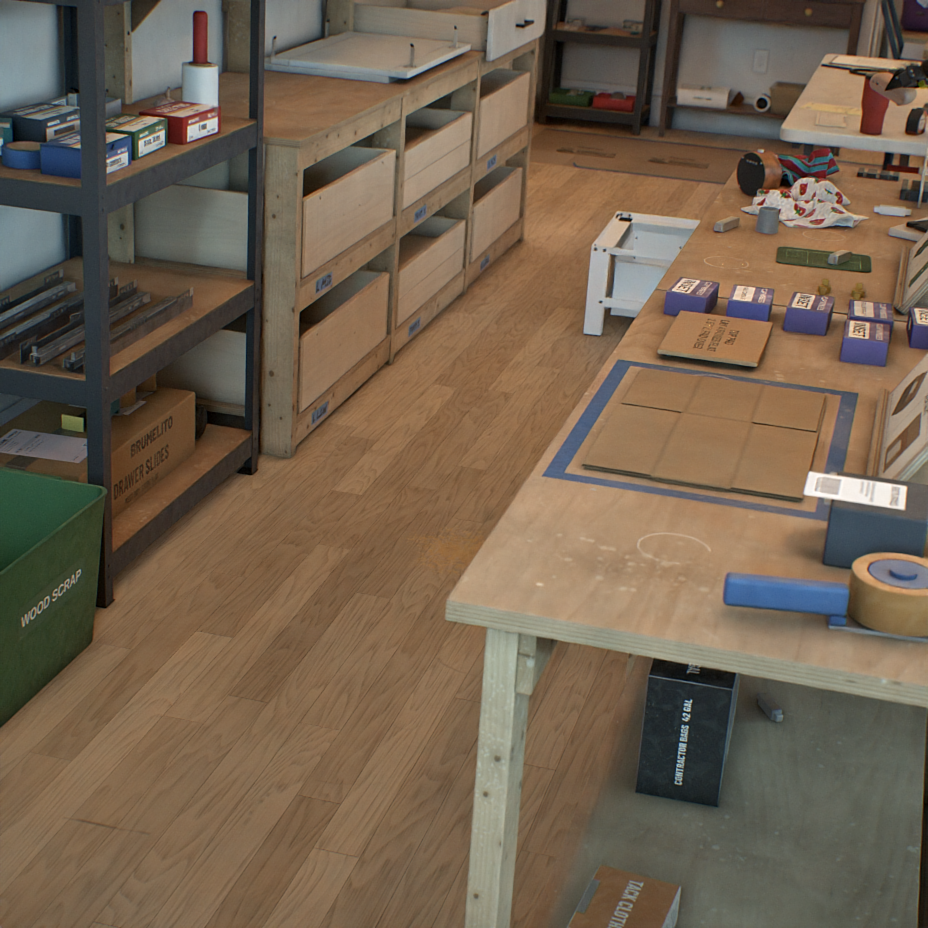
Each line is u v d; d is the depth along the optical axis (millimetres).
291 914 2716
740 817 2540
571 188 7836
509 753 1926
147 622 3609
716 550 2009
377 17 5891
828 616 1850
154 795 3005
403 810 3009
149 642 3527
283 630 3613
